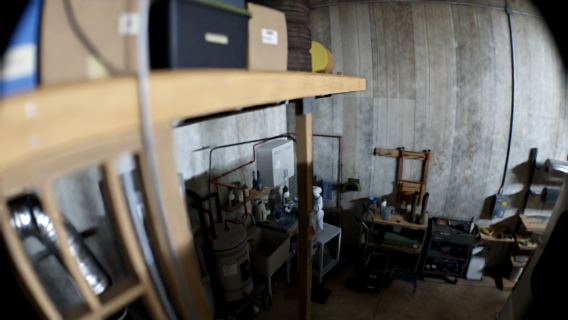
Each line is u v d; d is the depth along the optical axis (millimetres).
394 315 2708
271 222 3627
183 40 1018
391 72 3307
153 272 885
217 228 2764
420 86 3150
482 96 2712
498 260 2933
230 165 3206
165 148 882
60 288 1321
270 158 3551
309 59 2328
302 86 1785
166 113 869
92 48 631
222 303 2186
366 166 3832
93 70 671
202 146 2764
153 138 831
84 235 1597
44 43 493
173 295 991
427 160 3296
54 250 1017
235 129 3223
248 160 3521
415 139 3364
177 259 954
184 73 910
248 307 3097
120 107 702
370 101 3567
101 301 657
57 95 505
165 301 929
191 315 1017
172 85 875
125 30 742
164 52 996
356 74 3566
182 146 2517
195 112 992
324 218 4312
